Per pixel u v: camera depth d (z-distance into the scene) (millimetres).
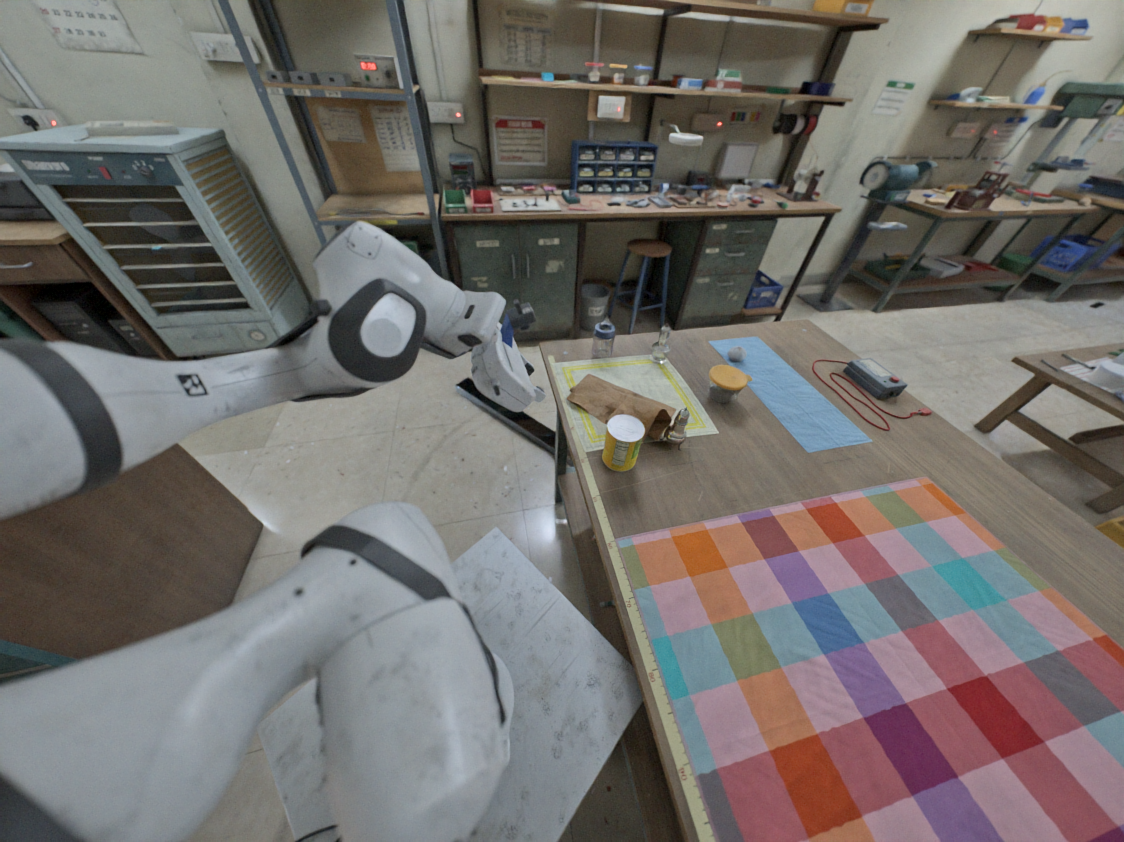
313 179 2063
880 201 2594
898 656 553
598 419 890
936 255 3625
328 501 1579
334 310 364
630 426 738
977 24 2359
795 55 2246
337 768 215
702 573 629
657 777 863
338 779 213
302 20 1722
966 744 483
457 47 1893
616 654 580
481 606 621
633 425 741
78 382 238
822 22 2056
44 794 161
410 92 1610
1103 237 3998
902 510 743
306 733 497
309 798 455
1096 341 2948
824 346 1190
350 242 373
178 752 185
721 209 2159
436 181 2246
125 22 1617
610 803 974
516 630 598
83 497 877
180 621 1080
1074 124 2962
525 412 2039
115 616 913
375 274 387
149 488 1037
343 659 246
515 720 516
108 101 1760
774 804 434
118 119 1805
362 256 380
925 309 3232
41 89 1694
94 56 1663
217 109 1854
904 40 2325
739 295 2656
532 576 661
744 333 1227
